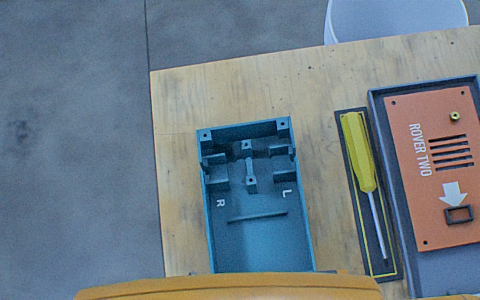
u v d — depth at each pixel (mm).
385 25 1577
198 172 664
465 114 650
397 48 701
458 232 603
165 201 655
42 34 1790
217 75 707
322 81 693
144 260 1510
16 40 1791
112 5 1807
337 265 615
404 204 629
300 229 617
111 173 1604
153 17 1777
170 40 1742
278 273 122
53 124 1673
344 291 115
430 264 604
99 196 1583
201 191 656
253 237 618
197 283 119
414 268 604
